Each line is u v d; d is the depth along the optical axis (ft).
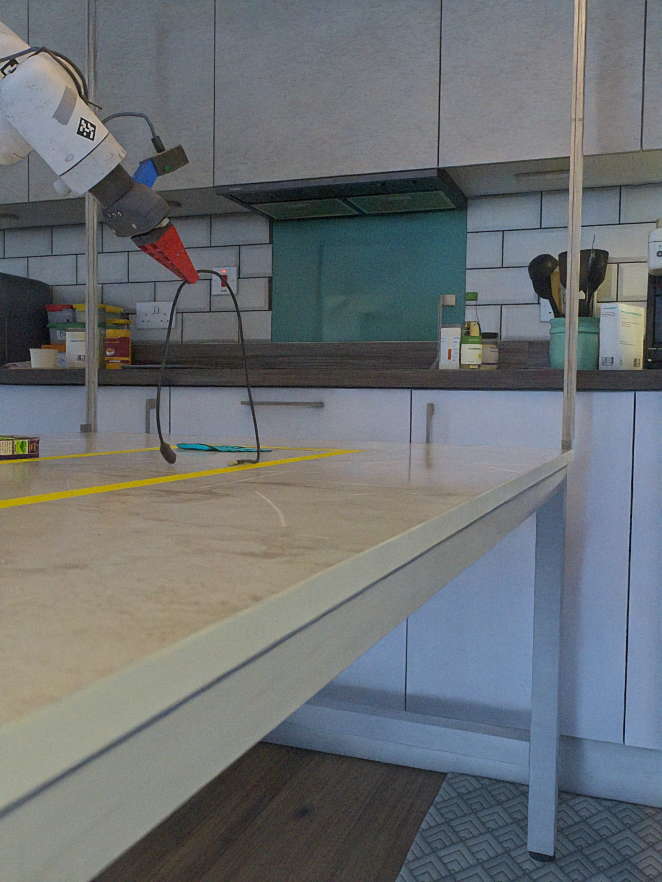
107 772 0.859
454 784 5.823
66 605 1.066
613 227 7.138
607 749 5.653
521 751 4.899
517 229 7.428
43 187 7.650
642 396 5.285
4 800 0.679
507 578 5.629
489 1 6.192
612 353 5.426
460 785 5.809
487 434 5.636
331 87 6.647
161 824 5.273
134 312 8.837
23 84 2.732
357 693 6.040
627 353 5.496
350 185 6.783
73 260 9.068
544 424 5.503
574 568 5.474
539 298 7.386
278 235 8.218
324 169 6.696
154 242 3.090
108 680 0.804
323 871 4.778
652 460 5.280
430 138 6.387
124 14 7.279
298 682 1.310
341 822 5.332
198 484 2.566
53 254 9.168
